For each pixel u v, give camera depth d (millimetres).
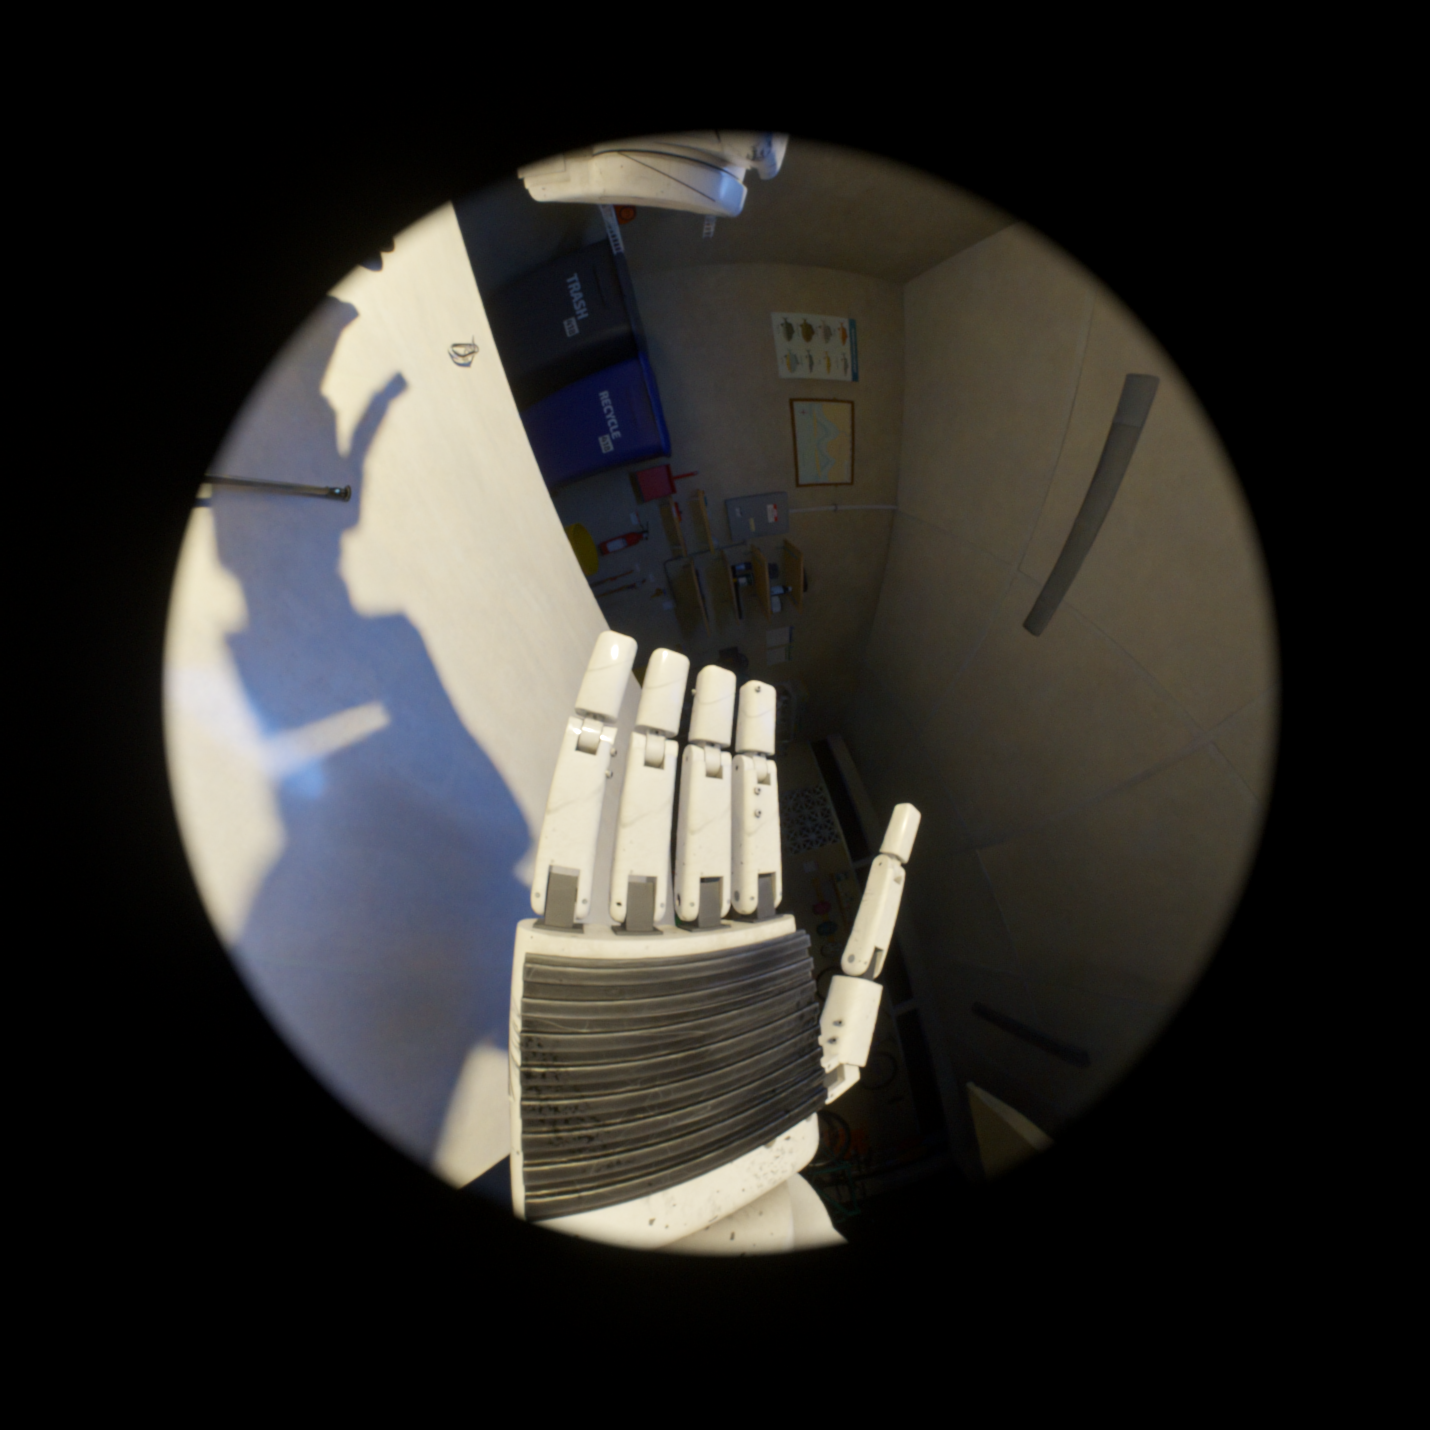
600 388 606
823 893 2786
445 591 150
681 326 670
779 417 1162
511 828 183
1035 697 907
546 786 251
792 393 1035
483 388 135
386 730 92
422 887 83
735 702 3021
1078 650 607
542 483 302
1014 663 1029
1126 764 377
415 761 110
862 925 75
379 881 58
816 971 2115
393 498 84
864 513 1707
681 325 666
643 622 2251
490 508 199
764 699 102
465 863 123
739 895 68
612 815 377
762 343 781
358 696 75
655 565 1881
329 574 51
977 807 1420
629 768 69
